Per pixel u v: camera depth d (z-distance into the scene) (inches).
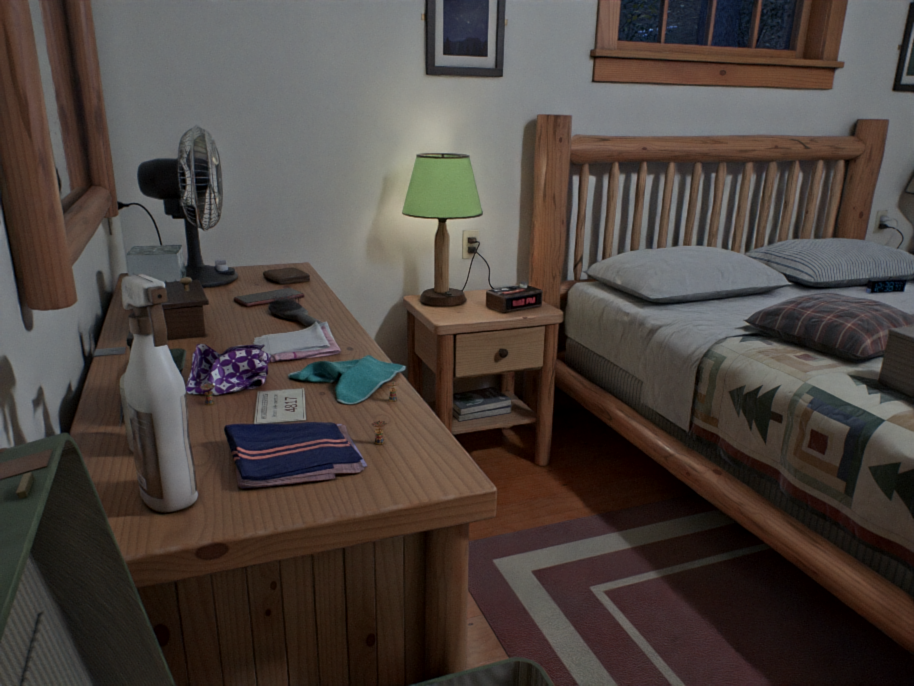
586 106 110.68
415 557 37.65
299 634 36.52
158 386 30.31
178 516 32.01
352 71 96.60
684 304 100.05
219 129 92.90
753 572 83.60
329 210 101.35
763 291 104.86
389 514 33.08
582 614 76.16
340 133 98.58
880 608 59.30
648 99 114.21
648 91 113.76
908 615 57.48
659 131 116.78
